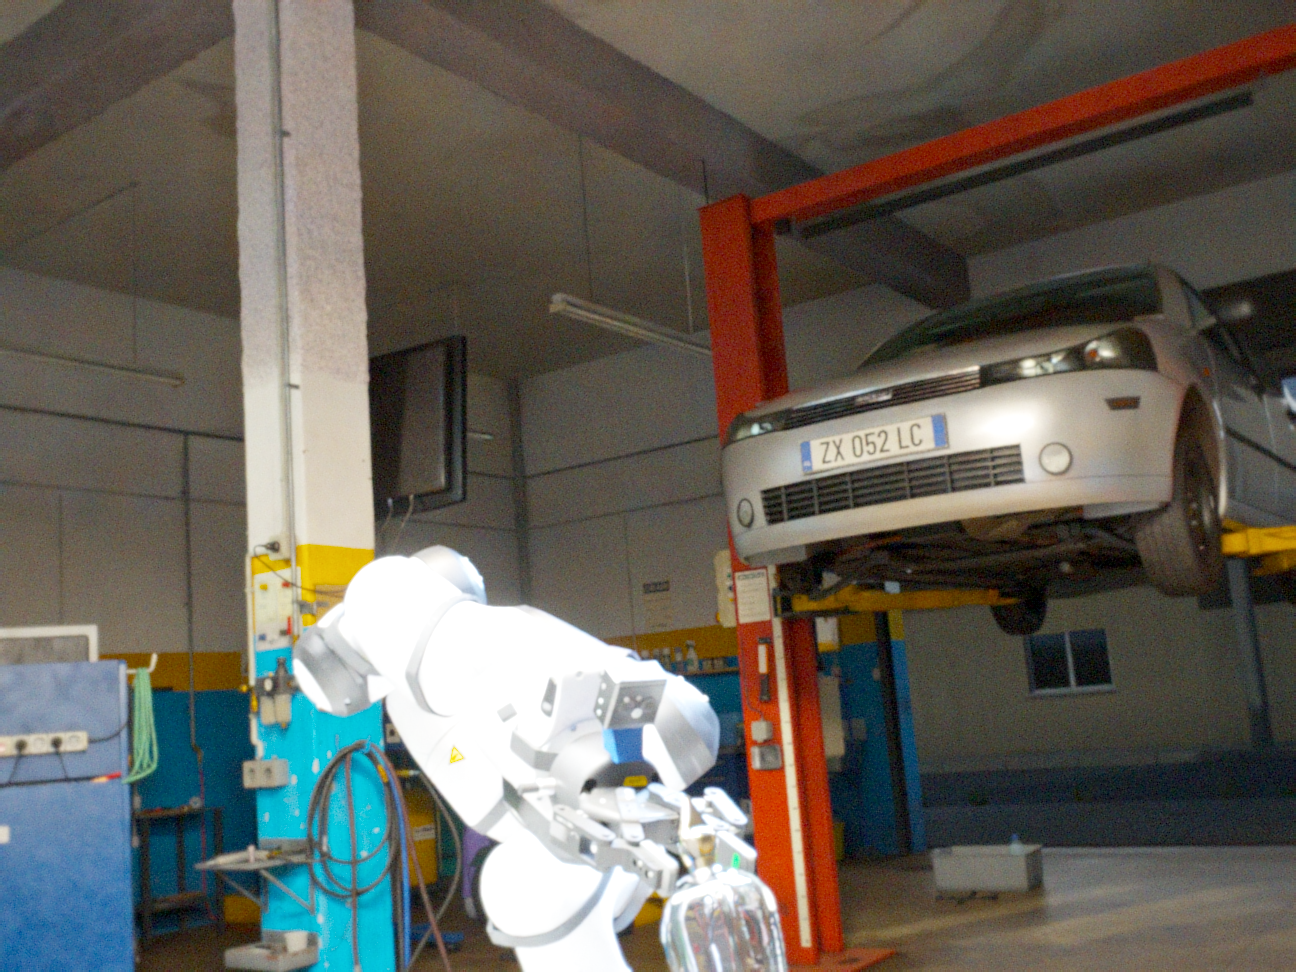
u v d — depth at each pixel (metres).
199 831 8.899
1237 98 5.244
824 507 4.298
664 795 0.906
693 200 8.228
